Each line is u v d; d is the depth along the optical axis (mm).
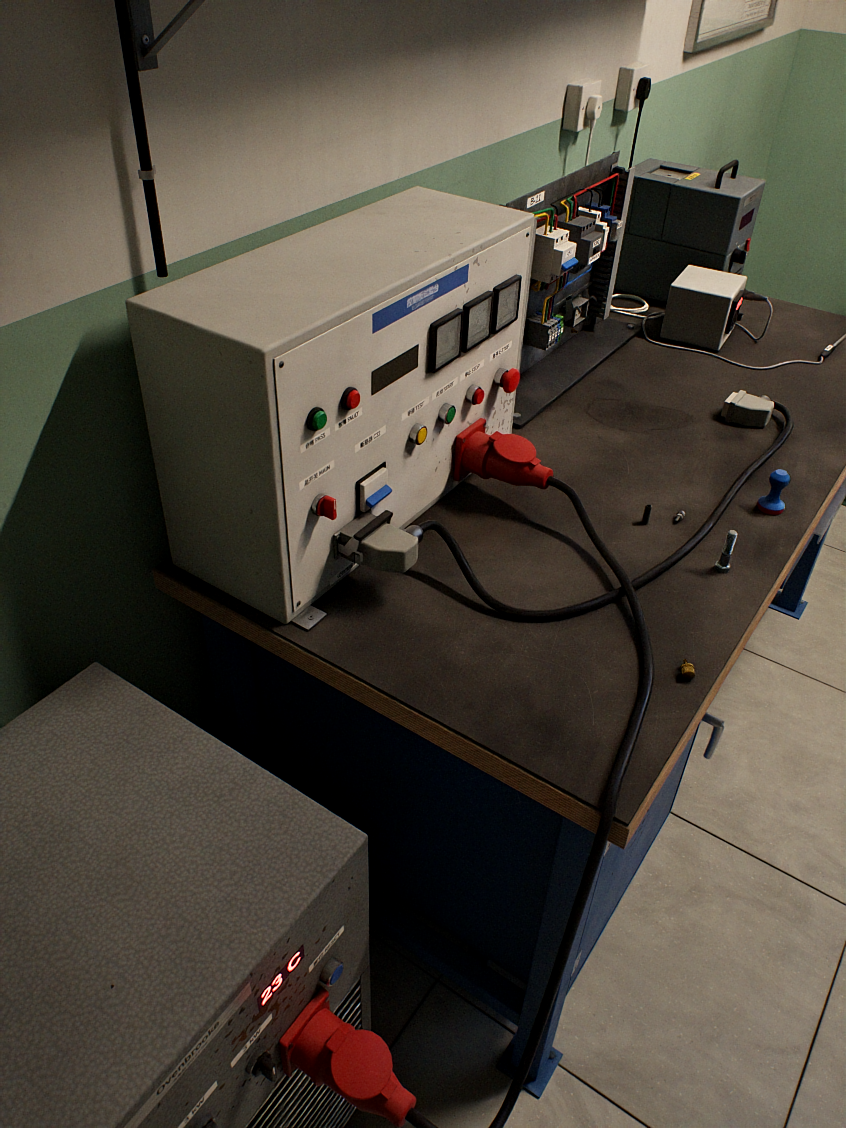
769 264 3374
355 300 1065
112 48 964
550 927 1234
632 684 1136
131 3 958
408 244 1222
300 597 1198
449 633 1199
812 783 2015
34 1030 804
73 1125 746
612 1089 1502
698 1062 1540
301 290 1084
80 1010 819
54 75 922
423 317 1189
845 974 1670
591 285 1906
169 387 1081
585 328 1964
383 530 1218
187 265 1164
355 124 1329
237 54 1103
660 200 1981
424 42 1389
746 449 1599
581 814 1003
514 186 1785
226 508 1141
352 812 1509
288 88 1193
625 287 2131
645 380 1799
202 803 999
